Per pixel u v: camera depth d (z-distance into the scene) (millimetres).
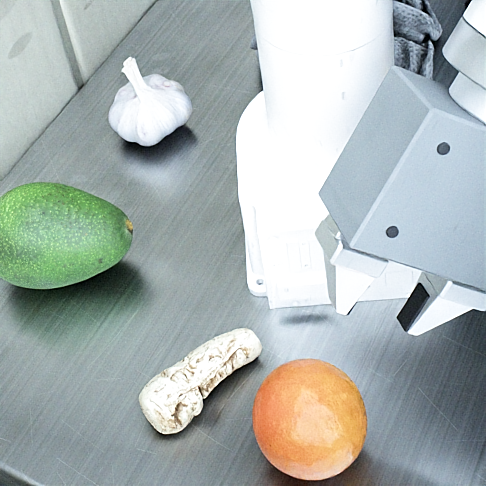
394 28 788
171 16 884
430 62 736
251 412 579
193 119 777
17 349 639
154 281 663
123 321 642
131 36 871
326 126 581
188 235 688
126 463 567
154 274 667
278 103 590
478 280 490
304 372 525
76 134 786
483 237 480
